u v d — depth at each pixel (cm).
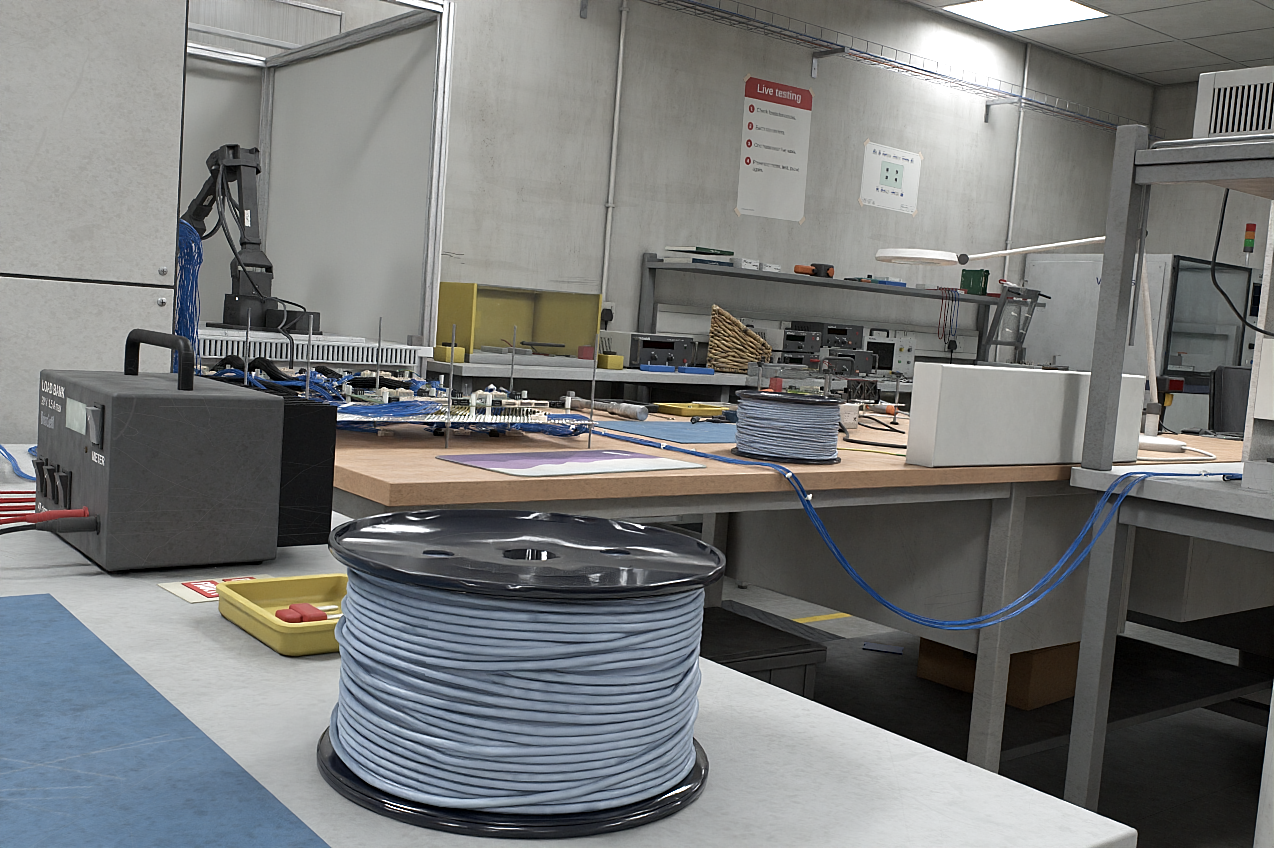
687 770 48.4
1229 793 282.9
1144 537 259.7
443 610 43.4
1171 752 309.2
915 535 225.6
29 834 40.1
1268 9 559.4
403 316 318.9
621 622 44.2
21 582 73.4
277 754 49.1
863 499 181.3
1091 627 197.1
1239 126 189.6
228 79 384.0
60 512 78.3
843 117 576.4
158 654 61.2
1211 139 184.5
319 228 361.3
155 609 69.6
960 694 251.3
